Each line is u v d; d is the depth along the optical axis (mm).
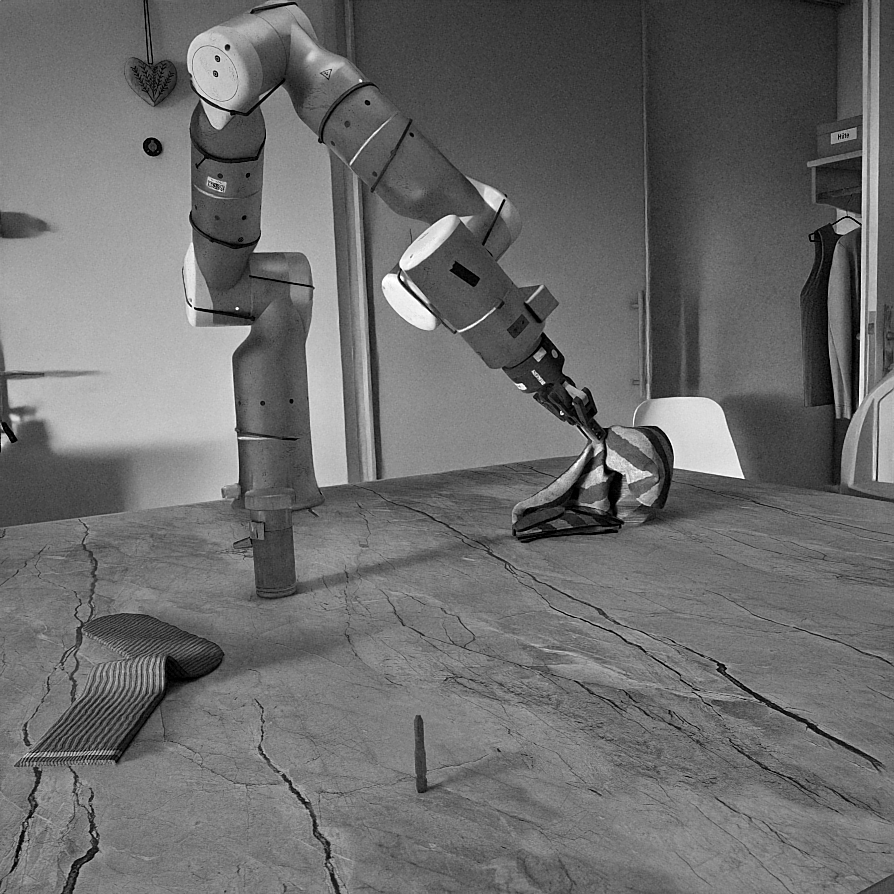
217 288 1399
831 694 663
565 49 2812
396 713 664
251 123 1215
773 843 477
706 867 458
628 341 3045
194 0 2289
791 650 755
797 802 516
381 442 2639
